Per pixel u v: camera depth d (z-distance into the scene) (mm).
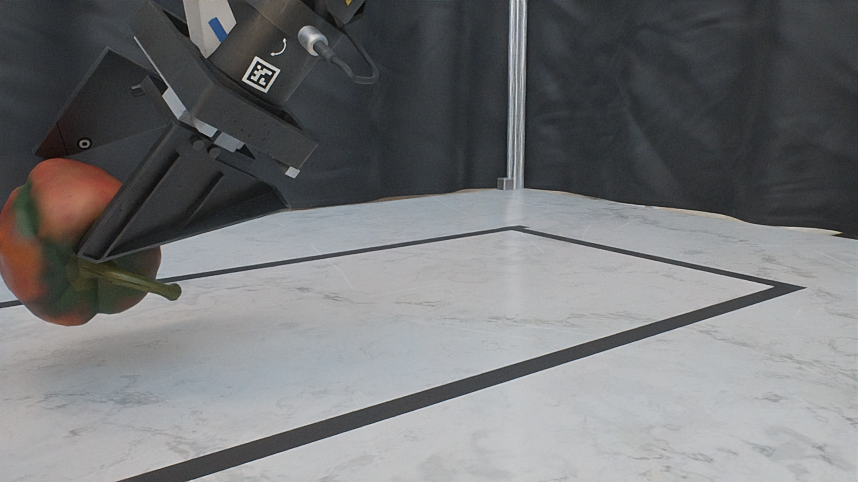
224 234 769
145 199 345
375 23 968
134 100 411
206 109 333
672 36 903
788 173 800
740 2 840
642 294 542
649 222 838
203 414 341
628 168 969
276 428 327
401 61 1019
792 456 302
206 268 622
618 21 969
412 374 389
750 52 833
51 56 750
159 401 356
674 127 919
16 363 405
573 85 1051
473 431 324
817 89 773
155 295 540
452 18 1032
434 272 608
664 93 921
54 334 454
